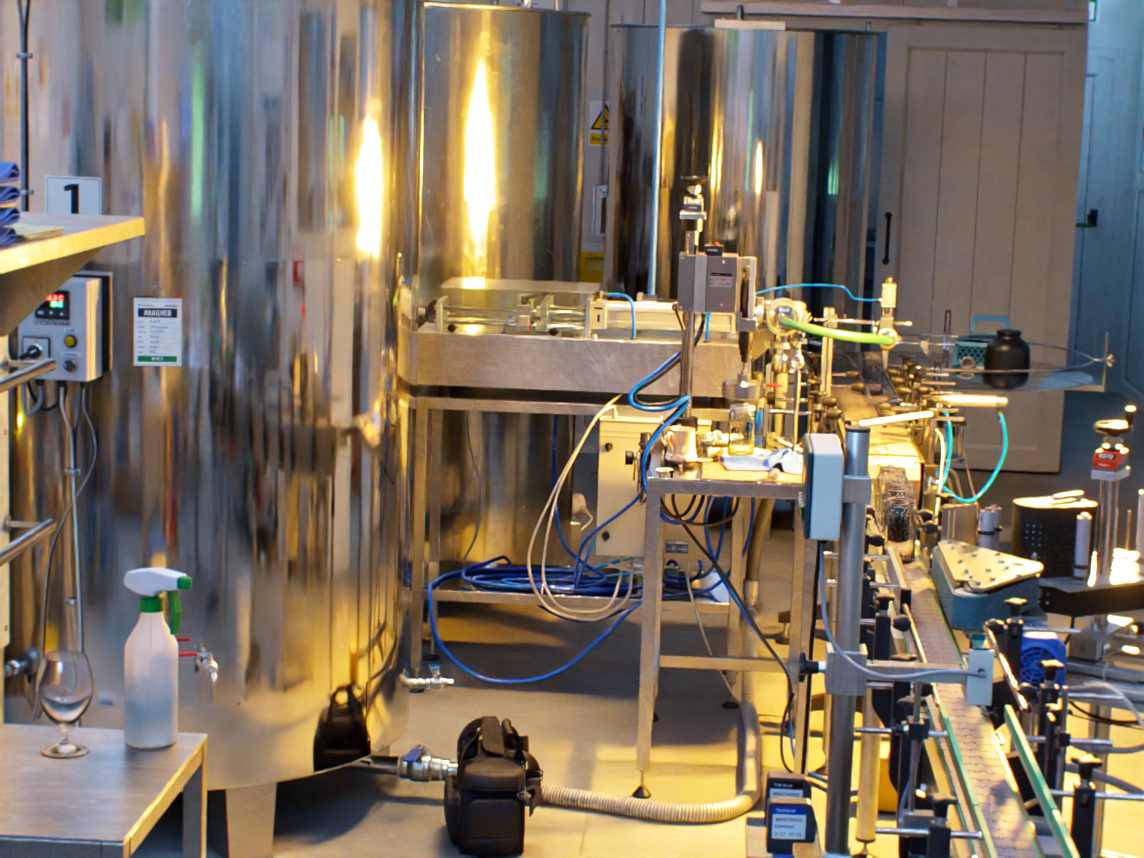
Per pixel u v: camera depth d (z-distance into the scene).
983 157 11.014
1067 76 10.915
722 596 6.936
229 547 5.296
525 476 7.663
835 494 3.373
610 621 7.930
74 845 3.013
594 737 6.545
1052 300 11.080
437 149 7.299
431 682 6.008
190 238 5.155
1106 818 5.979
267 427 5.294
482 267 7.423
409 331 5.681
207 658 5.241
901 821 3.330
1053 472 11.278
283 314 5.273
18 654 5.328
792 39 9.087
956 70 10.961
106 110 5.091
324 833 5.658
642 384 6.162
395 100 5.472
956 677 3.482
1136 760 6.504
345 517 5.478
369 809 5.850
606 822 5.809
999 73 10.949
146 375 5.186
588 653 7.485
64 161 5.119
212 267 5.180
